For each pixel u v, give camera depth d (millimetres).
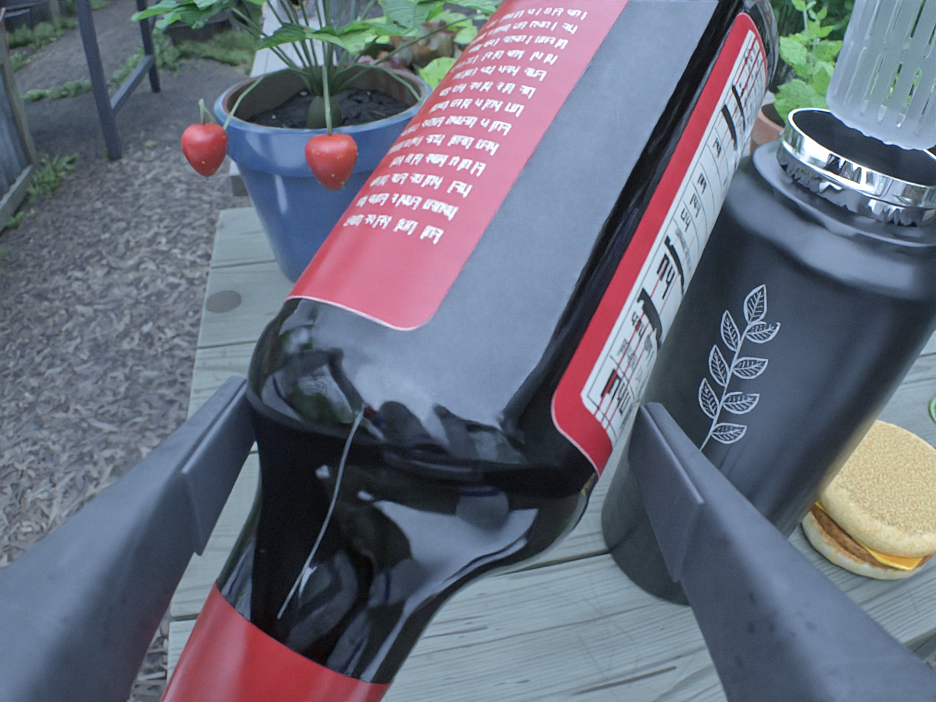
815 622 56
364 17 397
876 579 312
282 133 362
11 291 1742
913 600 301
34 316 1656
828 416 197
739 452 222
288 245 446
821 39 3155
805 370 188
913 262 163
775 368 194
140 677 954
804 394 194
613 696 266
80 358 1536
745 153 762
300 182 392
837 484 306
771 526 72
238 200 2191
